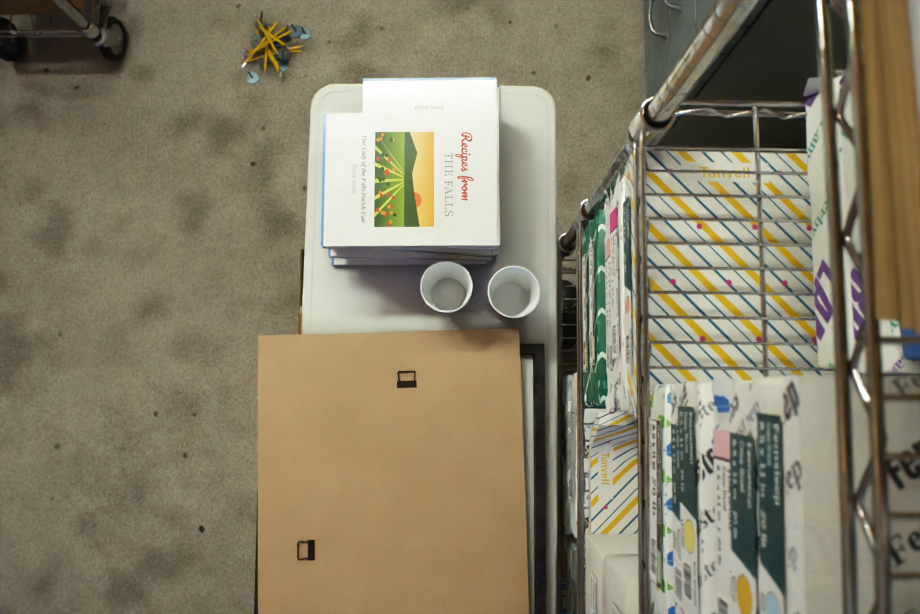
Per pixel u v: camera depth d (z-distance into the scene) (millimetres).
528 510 1199
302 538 1179
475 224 1106
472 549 1176
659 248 742
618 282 809
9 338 1986
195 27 2094
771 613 388
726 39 533
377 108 1139
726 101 713
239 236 2018
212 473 1939
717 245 697
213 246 2015
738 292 690
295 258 2009
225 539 1918
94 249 2015
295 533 1180
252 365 1974
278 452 1195
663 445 628
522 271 1155
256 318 1990
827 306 660
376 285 1251
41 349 1981
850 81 314
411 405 1204
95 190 2036
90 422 1957
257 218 2024
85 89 2072
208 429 1953
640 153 708
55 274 2007
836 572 353
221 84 2072
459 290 1242
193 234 2019
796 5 1206
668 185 749
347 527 1181
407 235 1105
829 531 355
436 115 1128
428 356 1214
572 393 1228
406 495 1187
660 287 737
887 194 293
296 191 2033
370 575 1171
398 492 1187
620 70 2072
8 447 1949
